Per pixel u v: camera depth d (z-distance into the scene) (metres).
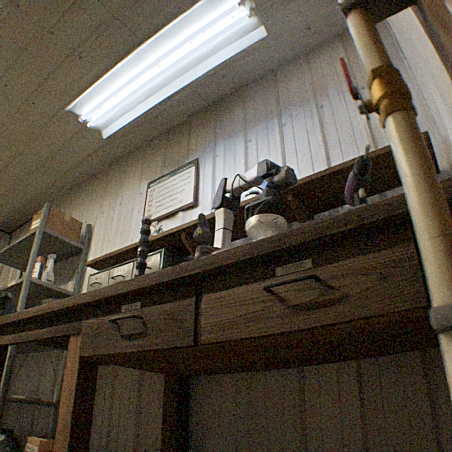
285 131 1.927
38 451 1.554
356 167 0.921
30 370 2.575
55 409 2.089
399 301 0.640
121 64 1.817
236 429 1.394
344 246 0.759
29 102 2.403
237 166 2.048
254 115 2.137
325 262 0.772
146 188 2.543
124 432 1.742
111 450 1.748
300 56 2.110
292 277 0.807
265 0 1.804
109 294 1.140
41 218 2.432
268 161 1.231
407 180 0.320
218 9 1.561
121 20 1.911
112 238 2.544
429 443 0.964
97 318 1.197
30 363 2.613
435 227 0.284
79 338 1.235
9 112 2.503
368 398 1.147
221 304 0.899
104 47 2.065
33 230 2.452
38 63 2.142
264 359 1.071
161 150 2.632
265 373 1.425
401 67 1.588
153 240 1.809
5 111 2.490
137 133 2.731
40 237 2.374
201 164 2.262
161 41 1.710
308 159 1.746
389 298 0.654
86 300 1.211
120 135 2.726
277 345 0.877
